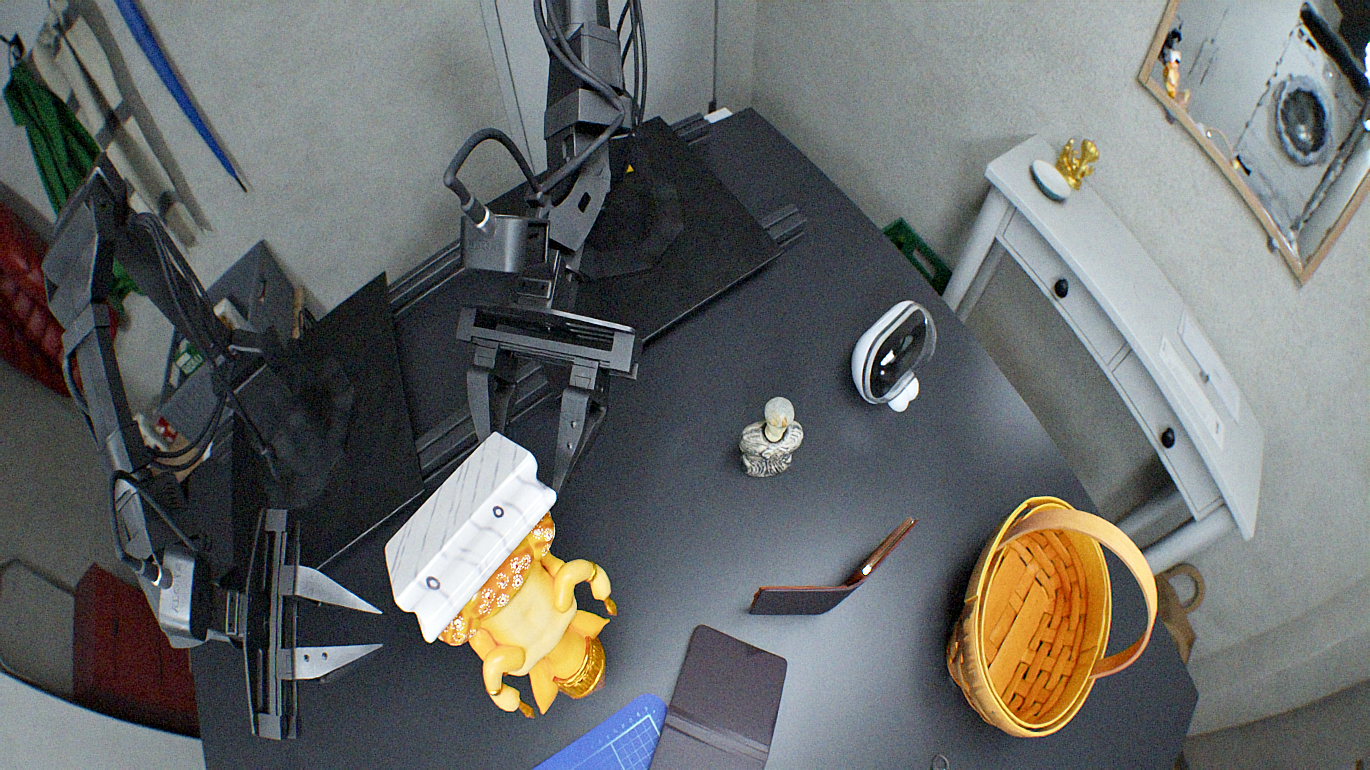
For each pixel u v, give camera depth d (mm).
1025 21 810
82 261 137
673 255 662
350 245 1308
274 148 938
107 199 158
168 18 491
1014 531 382
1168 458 615
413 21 1025
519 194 738
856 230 756
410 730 407
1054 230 733
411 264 1524
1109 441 993
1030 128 933
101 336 160
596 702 440
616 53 329
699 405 604
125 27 392
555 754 411
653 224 674
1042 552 468
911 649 455
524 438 583
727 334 655
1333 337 290
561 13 334
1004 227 870
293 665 219
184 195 771
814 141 1759
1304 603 374
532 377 586
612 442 581
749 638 472
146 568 125
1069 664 371
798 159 846
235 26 662
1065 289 748
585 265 644
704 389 615
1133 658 269
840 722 425
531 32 1280
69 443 597
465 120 1333
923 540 514
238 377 407
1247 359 529
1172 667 381
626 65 1566
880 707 429
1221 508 493
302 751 369
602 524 532
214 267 959
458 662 450
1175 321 637
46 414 489
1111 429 977
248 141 863
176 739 476
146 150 572
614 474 561
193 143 725
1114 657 305
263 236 1051
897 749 405
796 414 597
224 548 478
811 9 1443
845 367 629
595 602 490
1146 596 245
